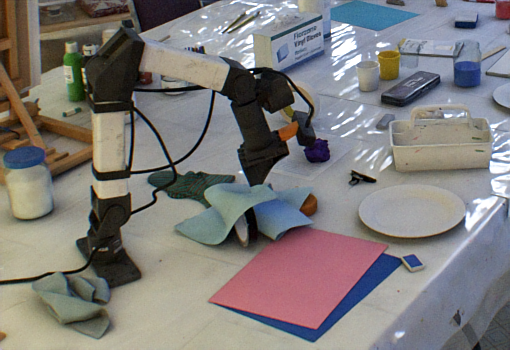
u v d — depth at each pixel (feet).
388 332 5.488
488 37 10.256
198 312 5.654
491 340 9.194
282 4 11.502
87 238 6.397
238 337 5.405
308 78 9.203
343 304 5.707
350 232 6.497
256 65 9.297
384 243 6.359
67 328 5.518
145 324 5.548
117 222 6.009
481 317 9.545
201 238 6.440
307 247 6.306
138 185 7.189
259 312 5.631
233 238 6.444
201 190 7.022
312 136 6.344
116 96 5.760
